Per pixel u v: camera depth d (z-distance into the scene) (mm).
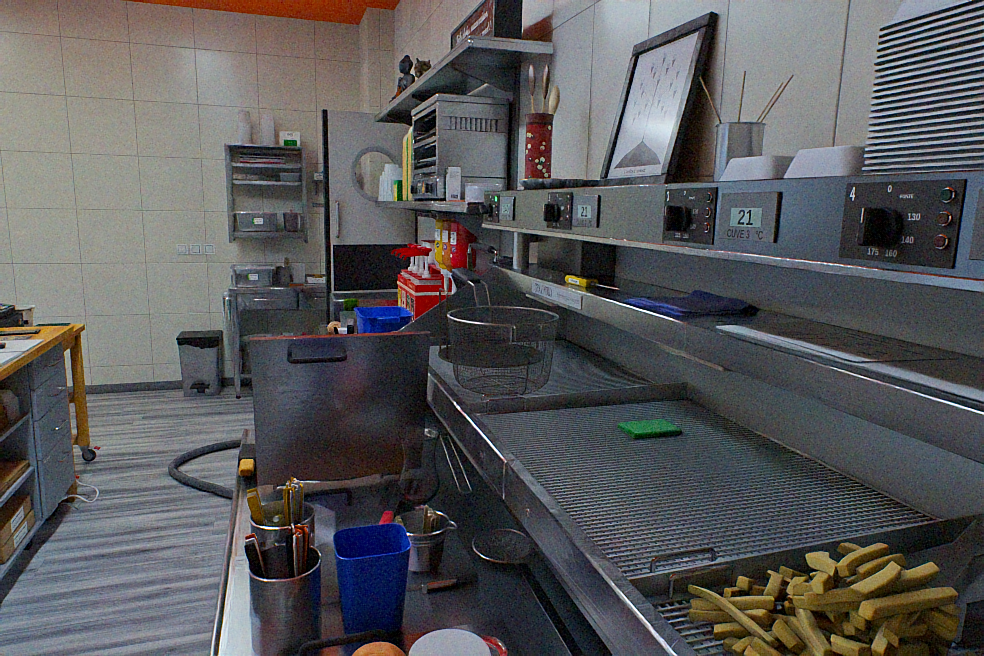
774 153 1242
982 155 613
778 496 988
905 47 684
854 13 1064
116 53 4987
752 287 1267
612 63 1822
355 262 4350
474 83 2845
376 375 1464
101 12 4917
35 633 2416
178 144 5212
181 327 5446
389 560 972
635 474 1056
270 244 5540
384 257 4424
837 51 1098
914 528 839
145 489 3612
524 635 1013
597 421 1309
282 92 5370
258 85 5309
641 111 1590
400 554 975
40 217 5022
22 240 5014
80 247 5134
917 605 544
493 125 2561
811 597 579
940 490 930
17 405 2847
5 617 2505
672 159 1412
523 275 1794
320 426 1475
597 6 1895
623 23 1759
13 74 4823
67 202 5057
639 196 1128
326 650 949
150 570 2831
